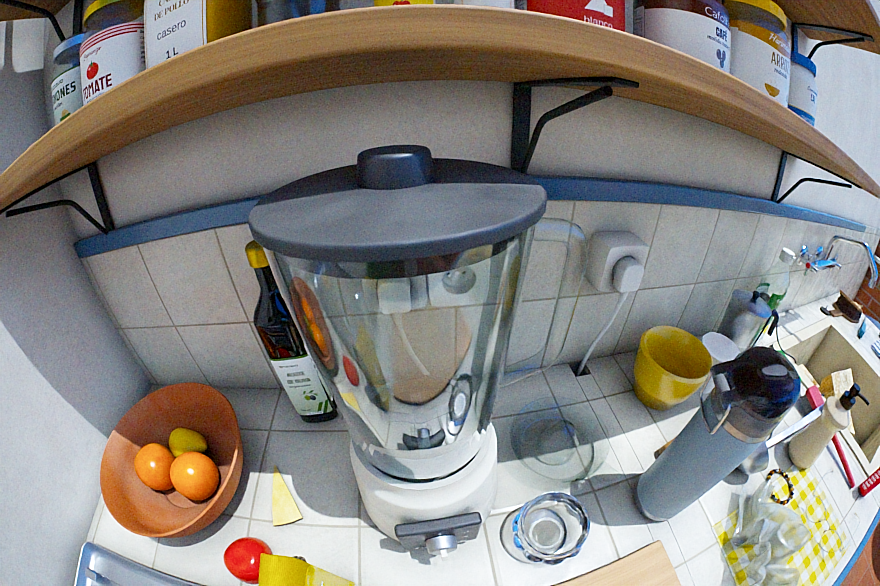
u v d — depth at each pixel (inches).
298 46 3.93
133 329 15.62
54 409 8.44
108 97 3.34
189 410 15.70
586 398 18.66
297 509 12.67
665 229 16.18
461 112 12.43
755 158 14.24
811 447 9.48
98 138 4.13
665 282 18.46
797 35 8.10
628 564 9.22
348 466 15.25
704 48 5.99
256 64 3.94
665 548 9.77
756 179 15.14
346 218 4.52
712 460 8.06
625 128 13.22
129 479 10.67
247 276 14.88
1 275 5.57
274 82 5.87
